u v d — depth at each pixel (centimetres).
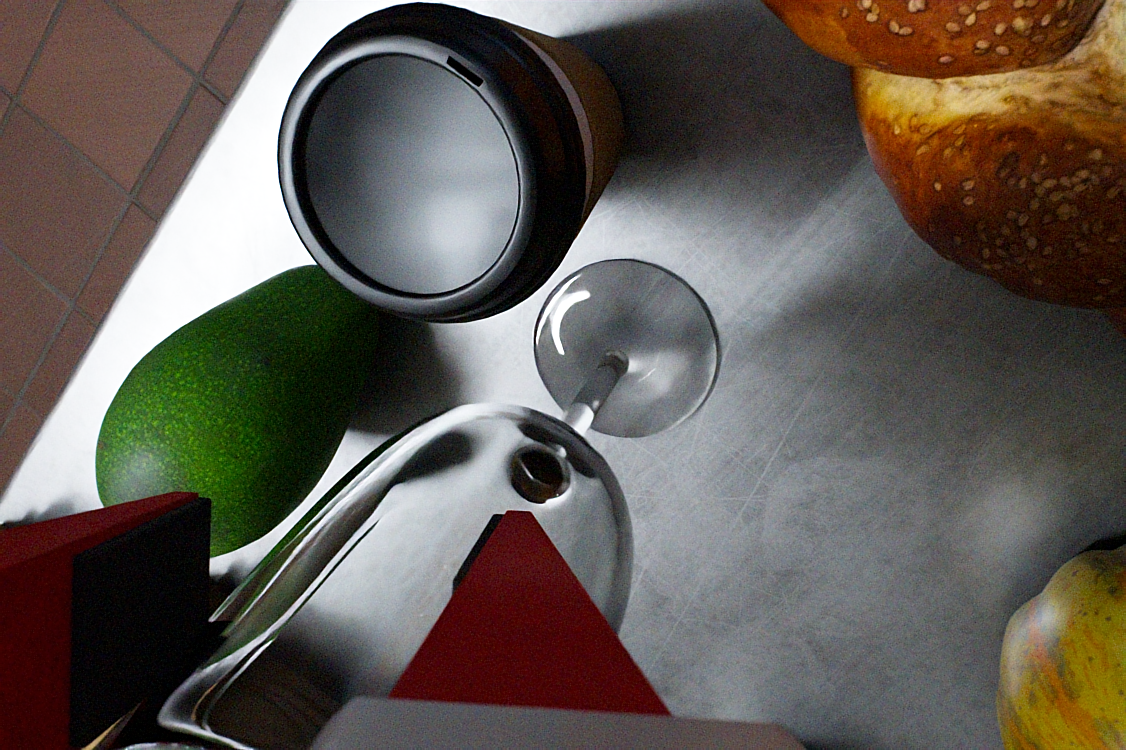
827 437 30.9
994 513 30.4
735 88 28.2
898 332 29.3
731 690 34.7
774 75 27.9
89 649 10.9
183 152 135.0
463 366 33.1
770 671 34.0
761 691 34.4
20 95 138.5
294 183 20.6
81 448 38.2
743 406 31.2
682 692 35.2
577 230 23.0
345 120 20.0
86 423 37.8
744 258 29.7
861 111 25.3
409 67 19.2
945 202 22.9
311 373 29.5
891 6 20.5
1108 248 20.9
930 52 21.0
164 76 132.2
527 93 19.2
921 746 33.6
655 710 6.9
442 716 5.6
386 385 34.1
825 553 32.1
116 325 36.0
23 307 149.9
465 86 19.1
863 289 29.2
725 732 5.6
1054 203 21.0
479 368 33.0
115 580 11.4
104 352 36.5
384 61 19.3
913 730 33.4
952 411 29.7
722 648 34.2
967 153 22.3
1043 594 28.6
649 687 7.3
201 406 27.8
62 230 143.9
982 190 22.1
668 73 28.5
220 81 130.4
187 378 28.0
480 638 8.2
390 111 19.7
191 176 33.3
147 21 130.2
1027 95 22.2
